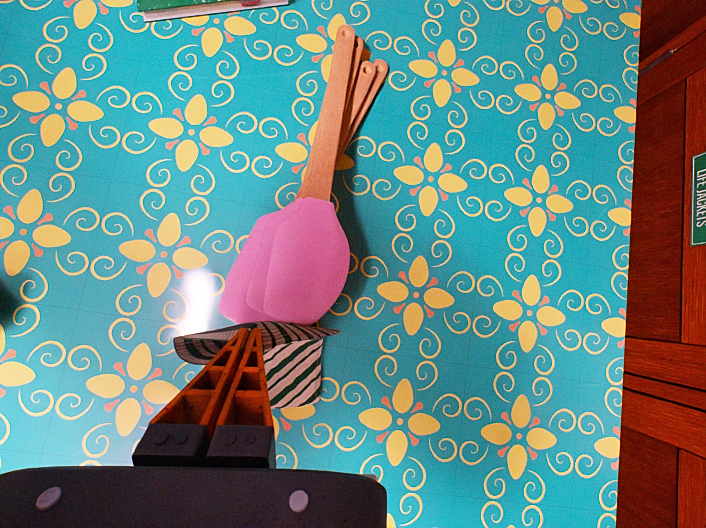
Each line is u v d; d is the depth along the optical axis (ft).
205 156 1.139
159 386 1.046
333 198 1.174
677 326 1.445
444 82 1.272
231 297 0.945
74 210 1.073
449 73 1.278
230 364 0.527
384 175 1.205
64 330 1.033
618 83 1.360
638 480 1.504
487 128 1.271
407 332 1.153
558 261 1.246
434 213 1.211
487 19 1.323
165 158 1.123
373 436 1.103
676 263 1.489
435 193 1.219
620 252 1.279
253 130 1.168
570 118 1.317
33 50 1.112
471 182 1.240
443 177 1.230
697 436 1.297
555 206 1.269
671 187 1.562
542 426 1.172
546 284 1.231
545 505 1.143
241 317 0.944
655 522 1.411
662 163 1.622
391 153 1.217
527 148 1.282
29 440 0.991
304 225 0.917
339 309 1.135
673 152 1.578
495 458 1.141
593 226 1.278
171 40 1.169
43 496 0.326
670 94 1.637
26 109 1.090
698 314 1.359
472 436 1.140
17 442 0.987
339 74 1.060
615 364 1.228
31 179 1.069
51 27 1.127
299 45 1.221
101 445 1.011
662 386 1.448
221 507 0.330
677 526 1.317
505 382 1.173
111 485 0.341
